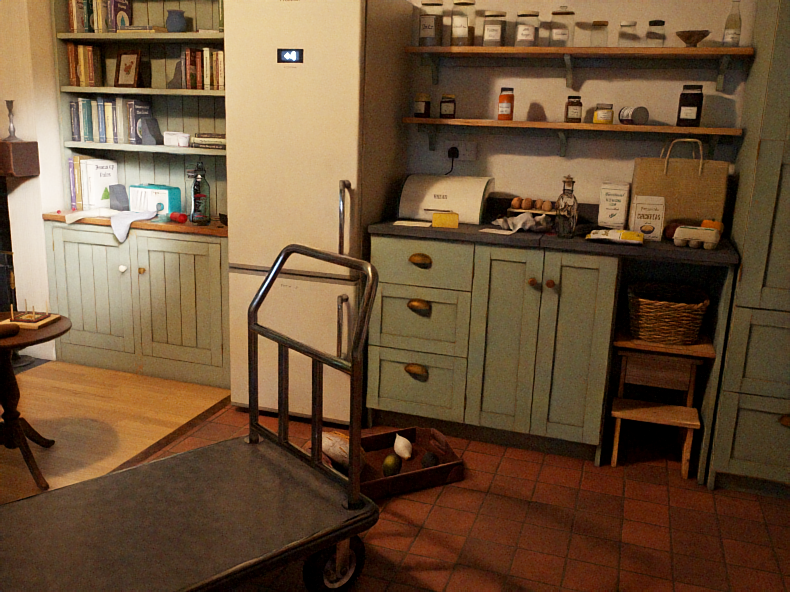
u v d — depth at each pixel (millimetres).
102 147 3784
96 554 1777
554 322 2879
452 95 3265
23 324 2636
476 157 3444
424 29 3218
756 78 2729
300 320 3158
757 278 2580
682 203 2929
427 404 3137
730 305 2744
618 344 2843
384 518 2532
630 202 3131
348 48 2839
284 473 2208
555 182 3352
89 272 3794
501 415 3032
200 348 3670
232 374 3329
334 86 2889
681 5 3041
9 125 3630
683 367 2980
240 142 3072
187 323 3665
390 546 2368
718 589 2206
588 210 3307
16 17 3601
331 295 3086
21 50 3632
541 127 3093
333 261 2110
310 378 3203
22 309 3983
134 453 2945
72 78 3824
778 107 2449
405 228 2972
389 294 3078
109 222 3664
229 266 3216
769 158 2490
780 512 2664
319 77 2901
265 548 1825
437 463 2803
